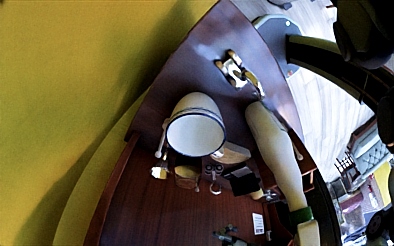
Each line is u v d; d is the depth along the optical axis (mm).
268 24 385
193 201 396
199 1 173
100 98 155
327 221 417
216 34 129
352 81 131
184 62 169
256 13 455
